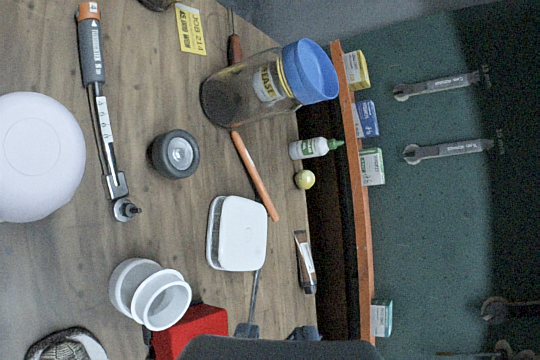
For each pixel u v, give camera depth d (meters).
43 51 0.211
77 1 0.239
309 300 0.631
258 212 0.440
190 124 0.383
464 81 0.487
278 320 0.510
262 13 0.820
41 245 0.201
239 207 0.402
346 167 0.661
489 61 0.459
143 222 0.302
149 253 0.303
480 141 0.477
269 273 0.504
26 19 0.192
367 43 0.616
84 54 0.234
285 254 0.560
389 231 0.603
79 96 0.247
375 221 0.622
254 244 0.420
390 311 0.547
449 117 0.520
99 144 0.254
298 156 0.613
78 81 0.246
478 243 0.487
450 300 0.516
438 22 0.514
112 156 0.260
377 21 0.619
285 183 0.593
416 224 0.567
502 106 0.452
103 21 0.270
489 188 0.475
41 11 0.205
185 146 0.325
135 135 0.305
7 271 0.170
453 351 0.500
